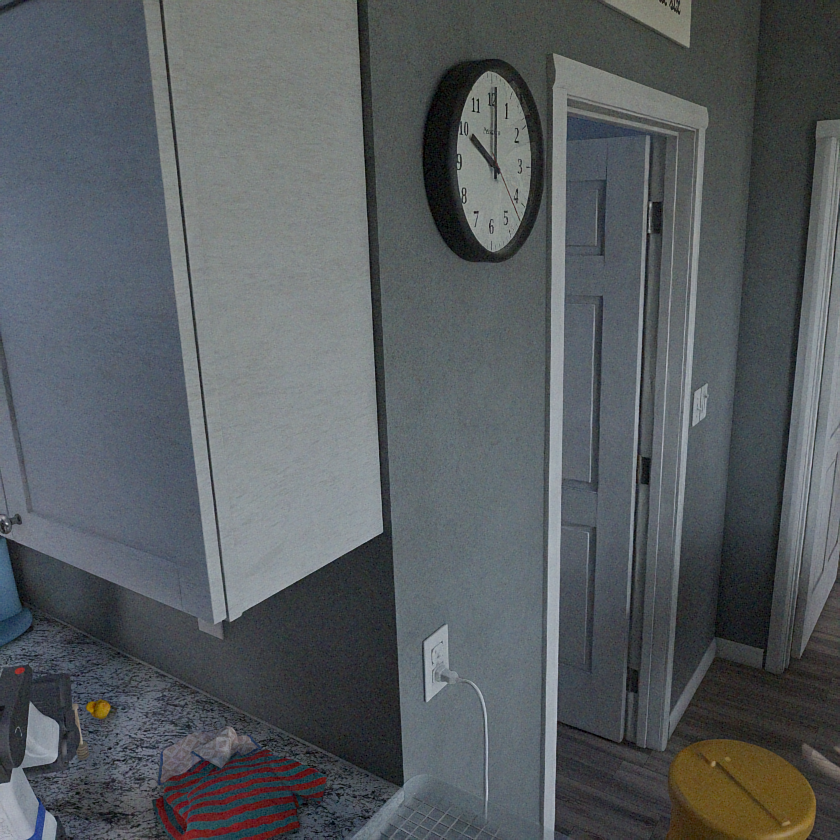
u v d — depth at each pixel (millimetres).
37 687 1085
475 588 1360
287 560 966
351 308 1007
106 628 1694
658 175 2173
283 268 897
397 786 1247
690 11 1904
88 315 885
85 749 1333
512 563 1473
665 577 2456
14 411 1044
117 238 819
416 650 1221
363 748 1279
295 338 928
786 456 2833
